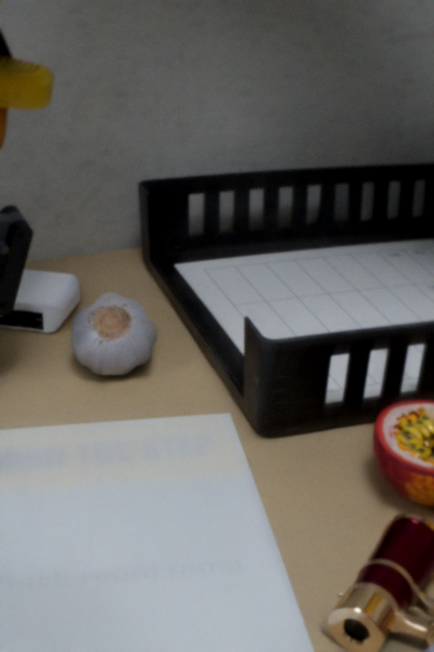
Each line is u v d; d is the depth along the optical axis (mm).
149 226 713
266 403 548
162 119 726
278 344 524
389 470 494
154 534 496
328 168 750
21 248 547
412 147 790
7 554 485
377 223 786
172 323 675
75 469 540
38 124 705
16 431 570
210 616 449
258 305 686
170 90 714
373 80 747
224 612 451
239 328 659
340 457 549
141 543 491
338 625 427
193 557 482
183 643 436
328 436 566
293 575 473
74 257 765
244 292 702
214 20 689
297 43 714
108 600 458
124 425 574
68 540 493
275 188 749
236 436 564
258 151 761
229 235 760
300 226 771
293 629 441
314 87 739
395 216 825
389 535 452
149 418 582
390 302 692
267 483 531
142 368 628
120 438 563
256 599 458
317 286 711
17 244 544
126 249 782
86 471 538
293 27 706
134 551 486
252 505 514
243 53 710
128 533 497
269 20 698
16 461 546
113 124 719
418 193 817
